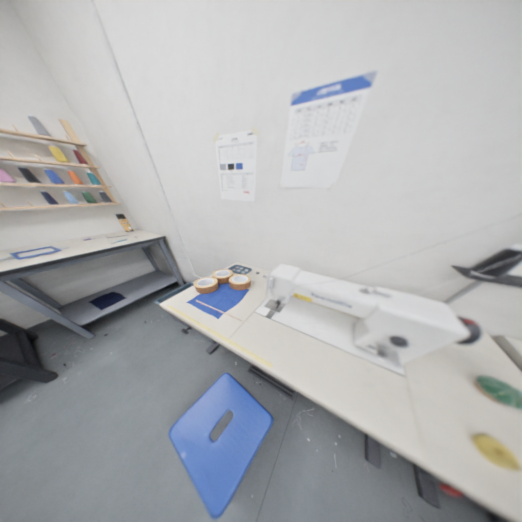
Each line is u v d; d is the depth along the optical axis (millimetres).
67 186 993
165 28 484
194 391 863
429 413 330
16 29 740
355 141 425
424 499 562
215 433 715
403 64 323
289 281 455
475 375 400
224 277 755
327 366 416
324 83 391
